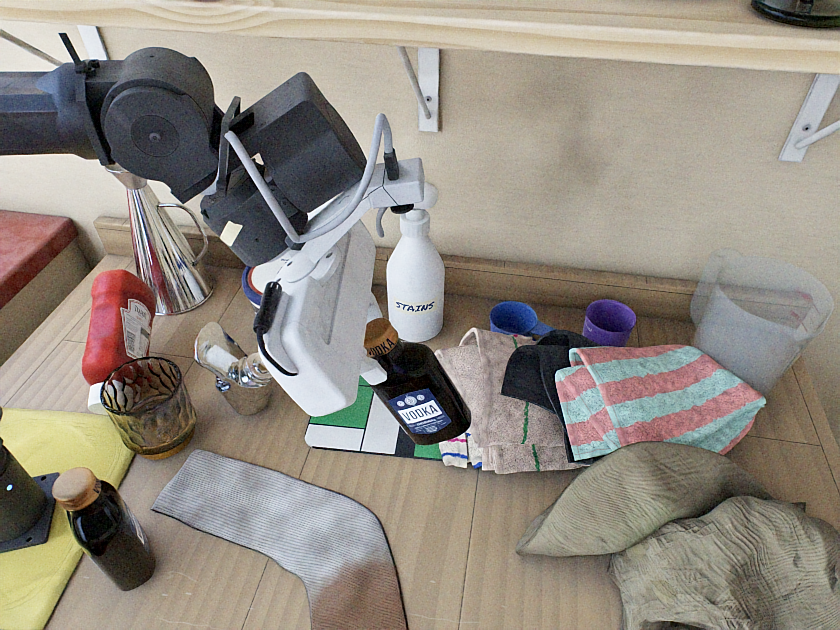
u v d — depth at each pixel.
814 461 0.650
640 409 0.591
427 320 0.757
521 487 0.625
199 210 0.857
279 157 0.373
